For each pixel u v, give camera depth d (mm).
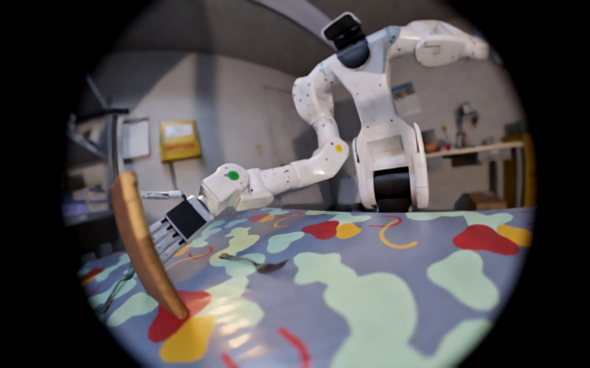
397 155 381
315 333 96
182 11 476
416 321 74
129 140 655
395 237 222
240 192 344
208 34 822
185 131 923
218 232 460
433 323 64
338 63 369
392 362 50
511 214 106
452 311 63
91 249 307
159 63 747
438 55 210
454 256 120
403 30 216
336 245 254
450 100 972
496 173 719
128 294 124
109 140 552
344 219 373
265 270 212
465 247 122
